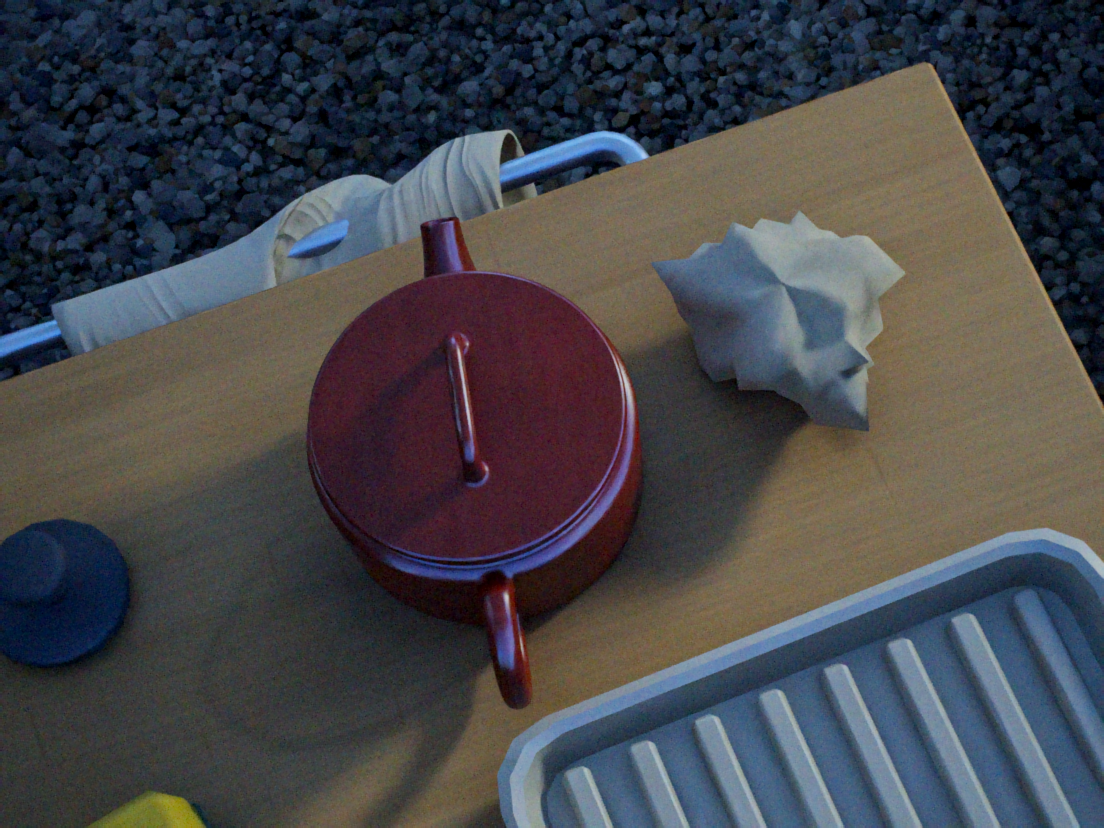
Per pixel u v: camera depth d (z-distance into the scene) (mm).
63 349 1466
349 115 1510
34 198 1509
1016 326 625
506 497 559
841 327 590
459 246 601
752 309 592
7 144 1527
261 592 614
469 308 581
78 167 1532
